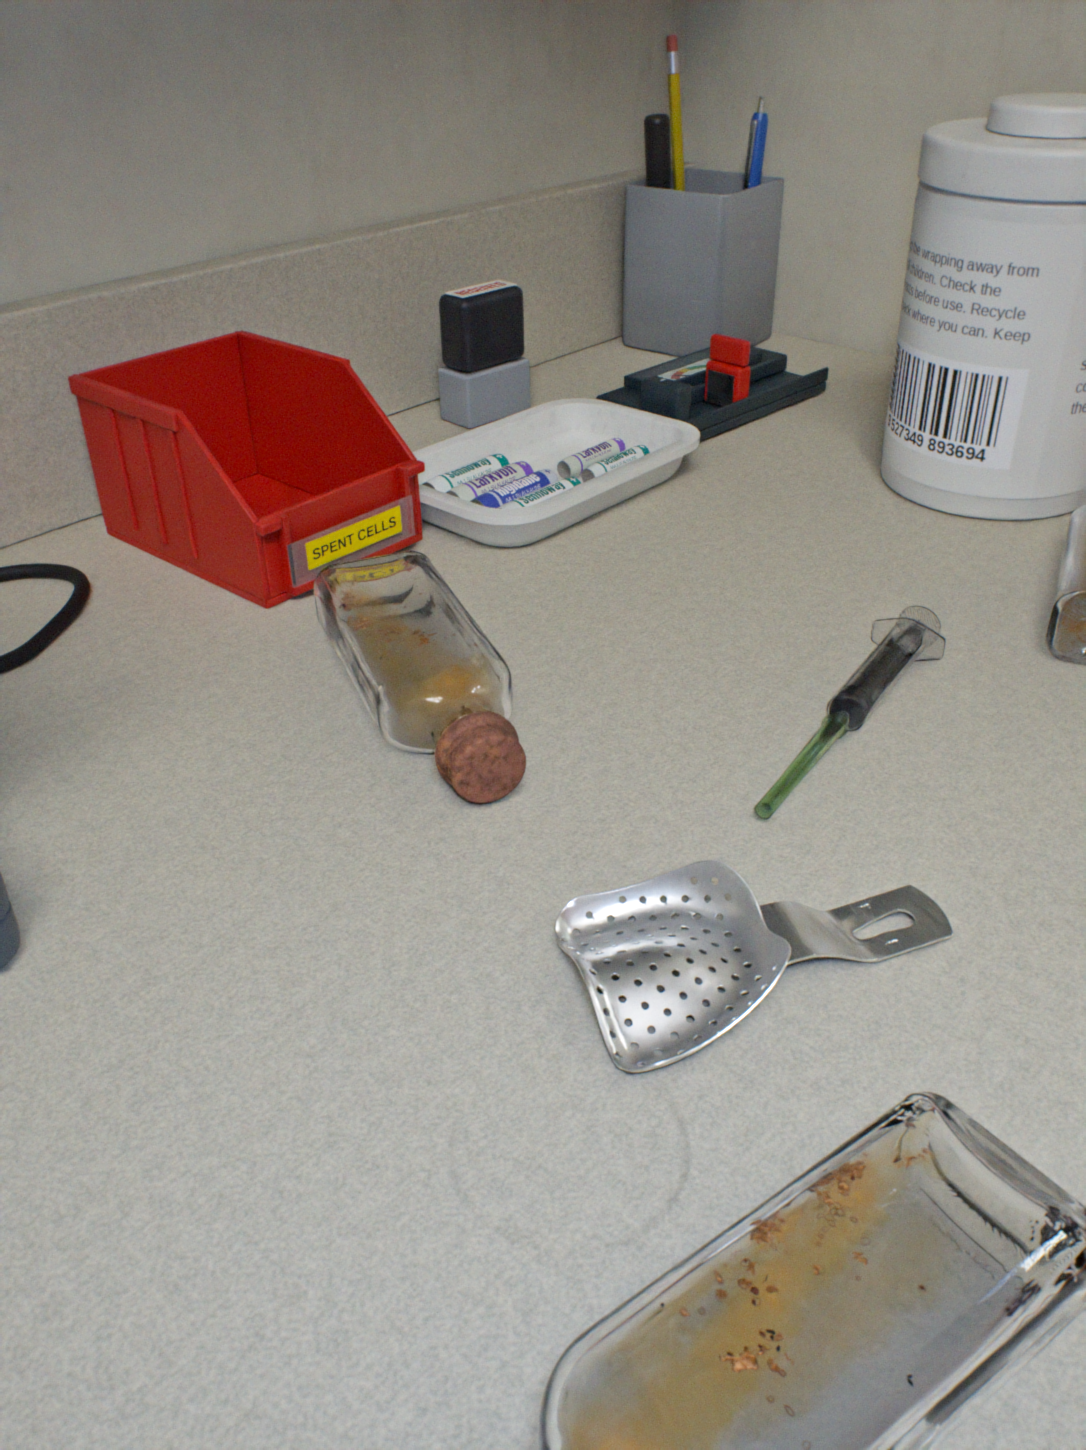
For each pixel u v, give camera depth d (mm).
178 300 585
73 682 463
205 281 592
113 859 373
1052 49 668
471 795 386
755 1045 307
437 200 706
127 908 355
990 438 550
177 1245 263
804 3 748
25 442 554
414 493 551
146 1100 296
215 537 512
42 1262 260
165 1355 243
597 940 337
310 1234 265
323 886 361
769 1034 310
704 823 383
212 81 581
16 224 538
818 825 381
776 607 504
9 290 546
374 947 339
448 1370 239
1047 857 367
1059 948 334
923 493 582
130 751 423
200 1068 304
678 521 578
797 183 799
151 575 539
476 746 377
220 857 373
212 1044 310
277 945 340
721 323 770
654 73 801
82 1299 253
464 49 682
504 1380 237
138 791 403
